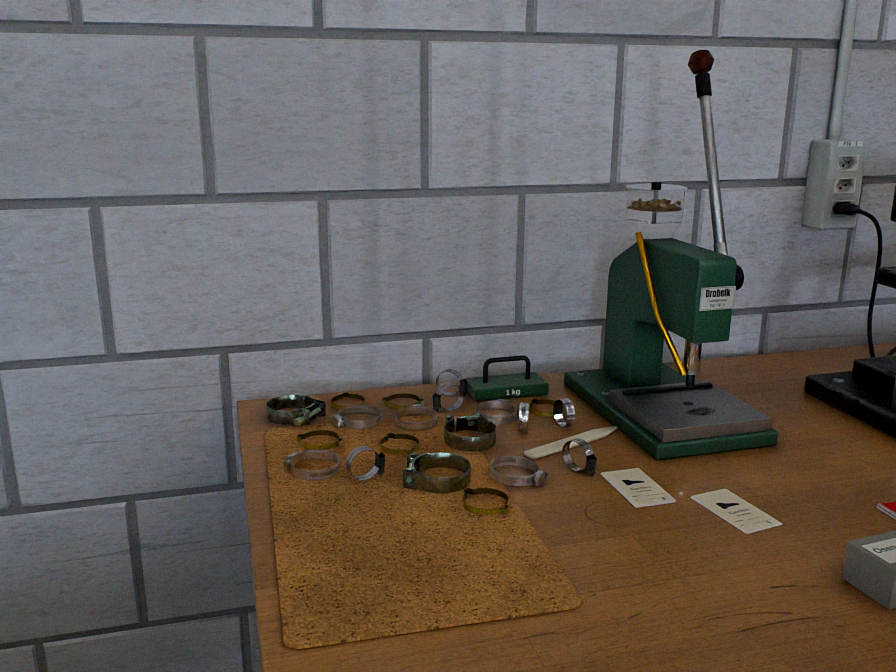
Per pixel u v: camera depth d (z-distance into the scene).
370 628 0.721
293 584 0.785
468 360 1.379
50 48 1.095
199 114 1.167
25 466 1.234
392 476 1.007
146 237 1.191
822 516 0.921
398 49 1.212
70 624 1.321
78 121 1.127
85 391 1.228
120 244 1.184
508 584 0.786
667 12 1.305
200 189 1.193
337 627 0.722
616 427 1.153
